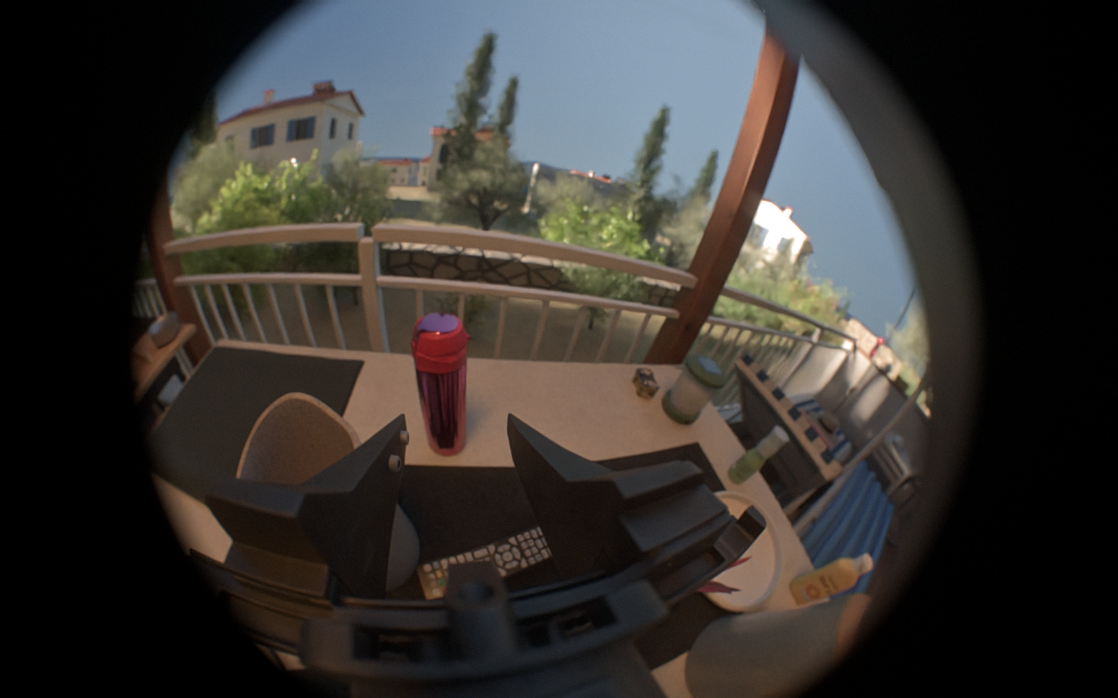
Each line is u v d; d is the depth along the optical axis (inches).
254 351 14.12
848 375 67.02
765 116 17.09
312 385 14.67
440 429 13.02
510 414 4.68
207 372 10.02
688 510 2.03
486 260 94.13
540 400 20.71
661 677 5.84
